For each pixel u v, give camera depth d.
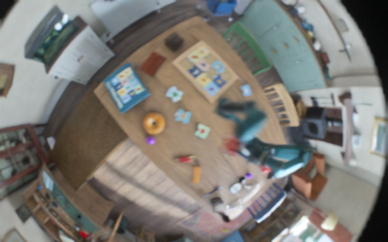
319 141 1.196
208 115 0.696
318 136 1.126
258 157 0.409
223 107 0.348
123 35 1.200
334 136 0.883
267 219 1.656
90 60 0.980
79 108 0.908
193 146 0.718
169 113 0.679
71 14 0.425
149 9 1.003
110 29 0.950
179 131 0.699
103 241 0.910
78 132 0.941
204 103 0.684
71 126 0.925
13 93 0.372
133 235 1.683
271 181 0.823
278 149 0.459
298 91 1.228
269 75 1.417
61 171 0.984
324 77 0.584
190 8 1.177
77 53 0.740
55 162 0.962
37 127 1.107
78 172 1.001
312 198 1.125
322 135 1.018
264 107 0.713
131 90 0.604
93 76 1.264
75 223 0.767
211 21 1.237
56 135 1.328
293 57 0.876
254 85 0.685
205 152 0.729
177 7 1.163
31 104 0.760
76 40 0.600
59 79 1.015
